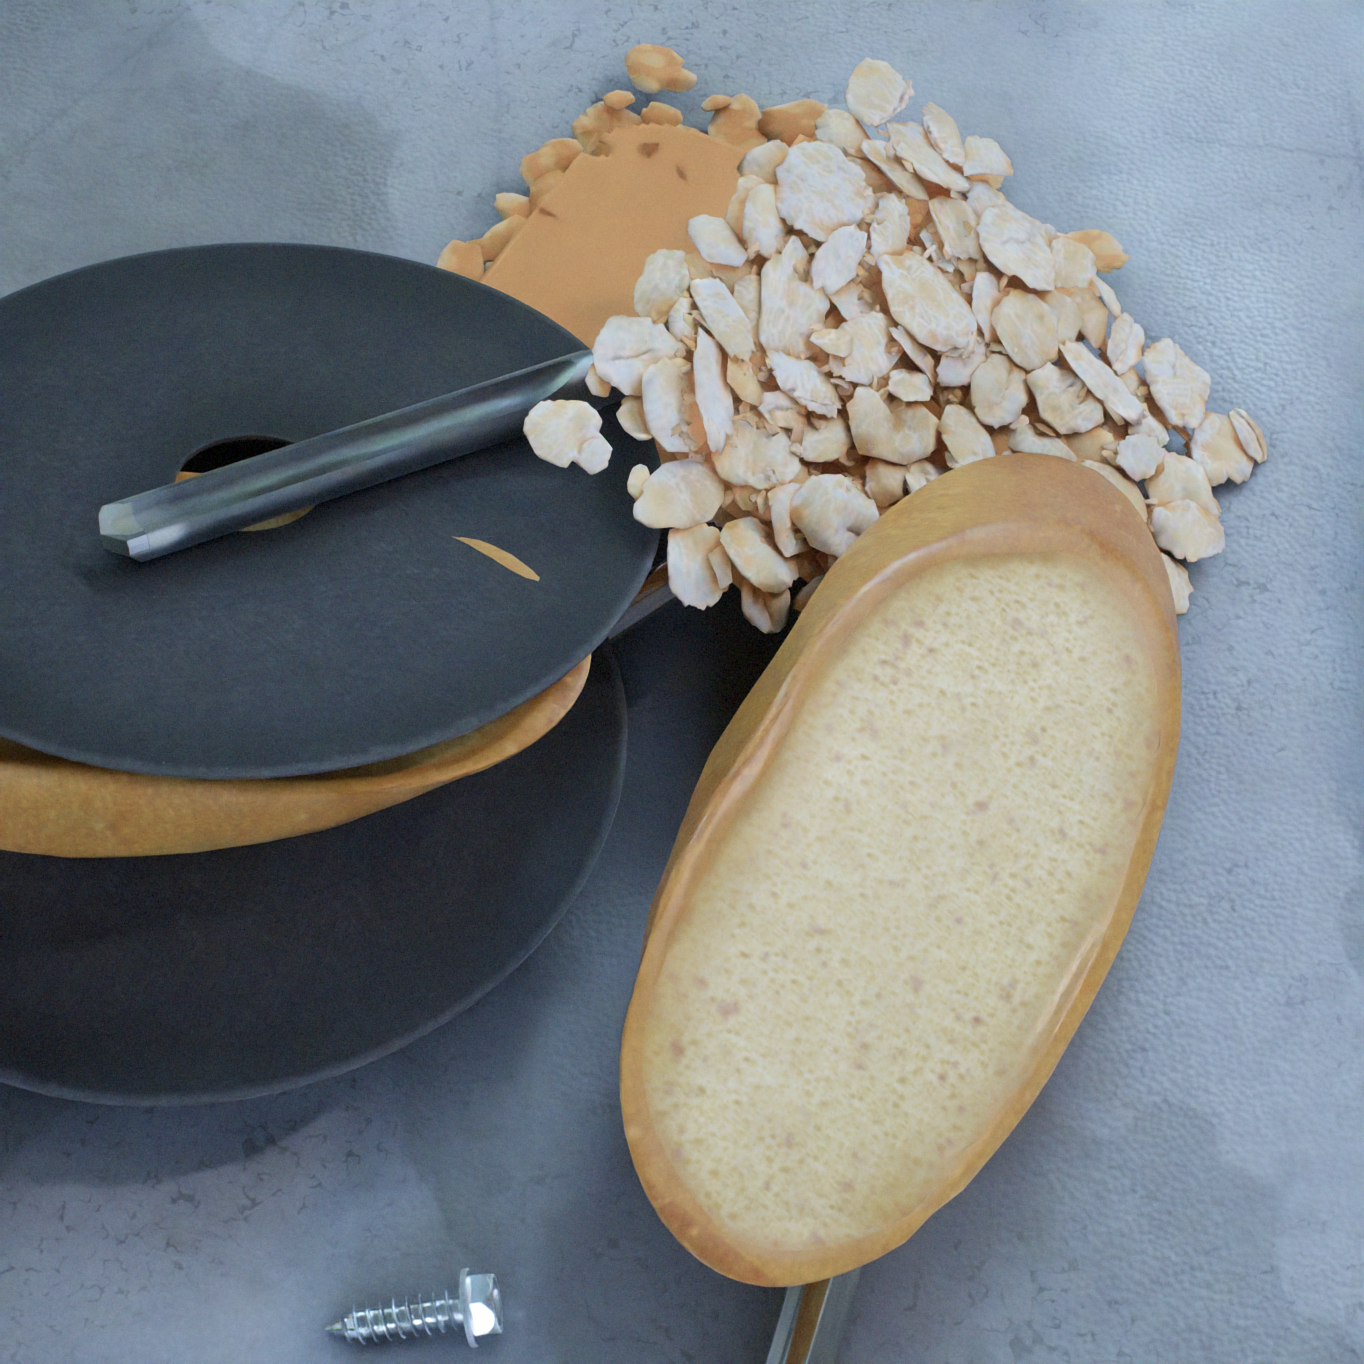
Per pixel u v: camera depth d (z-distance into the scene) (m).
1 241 0.525
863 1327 0.421
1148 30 0.567
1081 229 0.538
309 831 0.440
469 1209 0.428
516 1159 0.433
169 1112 0.435
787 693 0.422
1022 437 0.488
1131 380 0.502
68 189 0.533
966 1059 0.414
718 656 0.483
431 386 0.483
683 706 0.478
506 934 0.435
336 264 0.506
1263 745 0.478
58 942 0.437
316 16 0.559
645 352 0.464
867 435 0.474
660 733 0.475
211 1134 0.433
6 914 0.440
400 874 0.442
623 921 0.455
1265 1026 0.450
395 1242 0.425
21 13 0.556
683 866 0.405
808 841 0.416
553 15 0.562
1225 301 0.530
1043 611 0.448
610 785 0.451
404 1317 0.414
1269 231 0.540
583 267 0.512
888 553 0.443
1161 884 0.463
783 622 0.460
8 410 0.474
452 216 0.533
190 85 0.548
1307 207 0.544
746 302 0.475
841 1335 0.417
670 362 0.463
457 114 0.547
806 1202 0.395
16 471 0.463
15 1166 0.429
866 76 0.502
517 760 0.455
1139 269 0.534
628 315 0.506
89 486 0.462
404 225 0.532
